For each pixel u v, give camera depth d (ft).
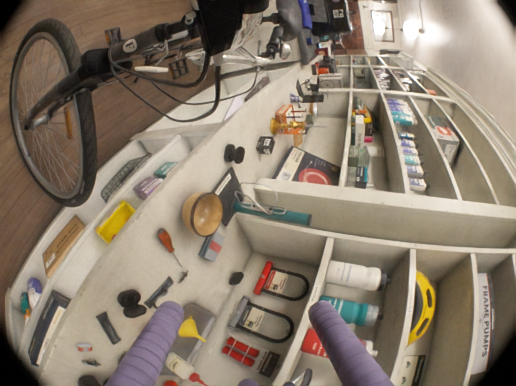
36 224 1.747
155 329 0.221
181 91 4.429
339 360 0.180
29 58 1.131
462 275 1.159
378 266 1.940
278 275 2.482
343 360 0.175
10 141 1.226
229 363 1.743
